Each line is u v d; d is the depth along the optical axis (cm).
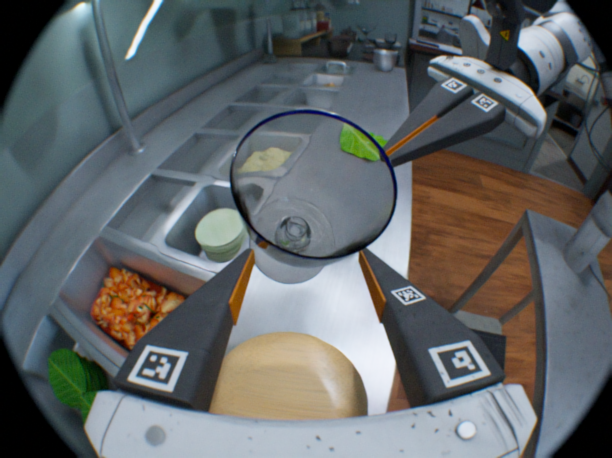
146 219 50.7
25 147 28.2
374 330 27.8
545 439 19.5
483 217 160.5
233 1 80.9
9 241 27.0
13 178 26.6
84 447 14.5
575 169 214.0
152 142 59.4
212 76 86.3
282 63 107.9
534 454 18.6
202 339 8.5
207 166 67.6
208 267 33.2
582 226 39.6
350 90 78.7
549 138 274.8
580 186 195.1
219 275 13.2
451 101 19.1
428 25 594.9
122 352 26.2
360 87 81.3
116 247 36.8
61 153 39.0
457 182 186.4
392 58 93.0
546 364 29.9
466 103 18.3
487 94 18.2
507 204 170.0
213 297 11.2
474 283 84.6
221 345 9.4
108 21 36.7
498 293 120.3
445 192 177.8
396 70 102.3
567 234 50.7
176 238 39.6
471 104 18.0
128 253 36.1
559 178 201.5
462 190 179.9
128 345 31.0
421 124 19.5
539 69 15.2
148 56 55.8
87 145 46.4
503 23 13.9
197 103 76.2
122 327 32.5
